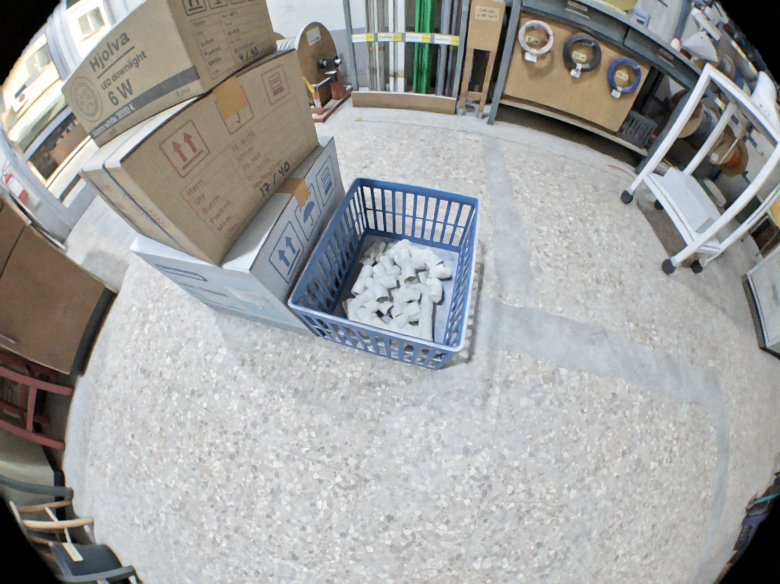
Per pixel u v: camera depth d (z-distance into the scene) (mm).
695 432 404
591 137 1240
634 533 308
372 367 614
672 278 701
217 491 450
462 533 411
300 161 447
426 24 925
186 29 125
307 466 499
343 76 1495
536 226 823
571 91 872
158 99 185
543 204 881
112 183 197
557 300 681
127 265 828
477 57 1179
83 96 122
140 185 180
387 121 1217
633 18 359
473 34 813
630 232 818
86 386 546
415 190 590
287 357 630
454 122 1210
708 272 708
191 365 615
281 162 398
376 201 893
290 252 446
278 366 618
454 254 764
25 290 283
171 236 296
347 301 642
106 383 564
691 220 559
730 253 776
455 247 749
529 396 558
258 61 259
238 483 467
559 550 348
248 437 527
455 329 493
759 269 479
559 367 586
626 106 778
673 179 608
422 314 616
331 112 1304
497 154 1048
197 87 187
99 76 113
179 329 671
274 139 358
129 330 670
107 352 623
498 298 692
